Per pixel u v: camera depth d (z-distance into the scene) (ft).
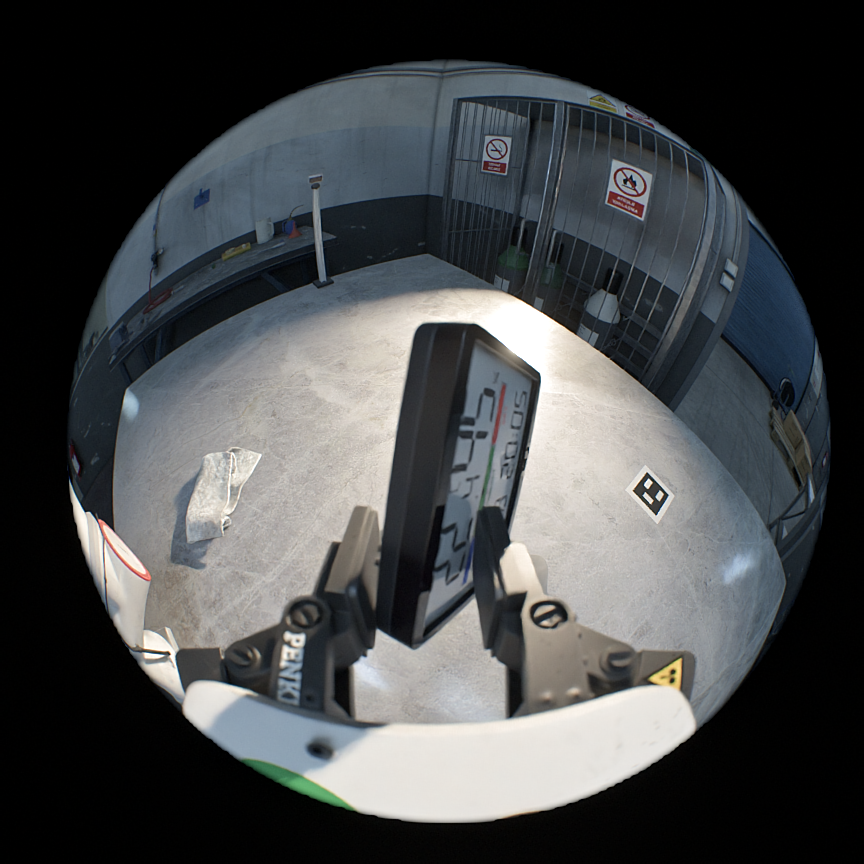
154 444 1.515
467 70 1.937
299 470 1.548
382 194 5.822
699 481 1.693
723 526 1.463
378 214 6.235
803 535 1.783
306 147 3.541
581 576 1.305
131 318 3.205
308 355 2.146
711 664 0.836
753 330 9.137
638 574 1.302
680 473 1.725
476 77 2.266
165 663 0.517
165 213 2.040
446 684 0.981
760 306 7.782
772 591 0.994
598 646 0.178
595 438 1.848
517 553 0.290
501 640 0.215
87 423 2.772
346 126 3.548
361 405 1.863
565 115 1.591
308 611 0.193
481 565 0.292
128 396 1.790
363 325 2.422
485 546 0.273
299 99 1.579
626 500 1.579
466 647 1.092
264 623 1.034
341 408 1.838
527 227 5.130
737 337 10.459
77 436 2.189
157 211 1.595
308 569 1.235
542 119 2.814
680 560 1.336
